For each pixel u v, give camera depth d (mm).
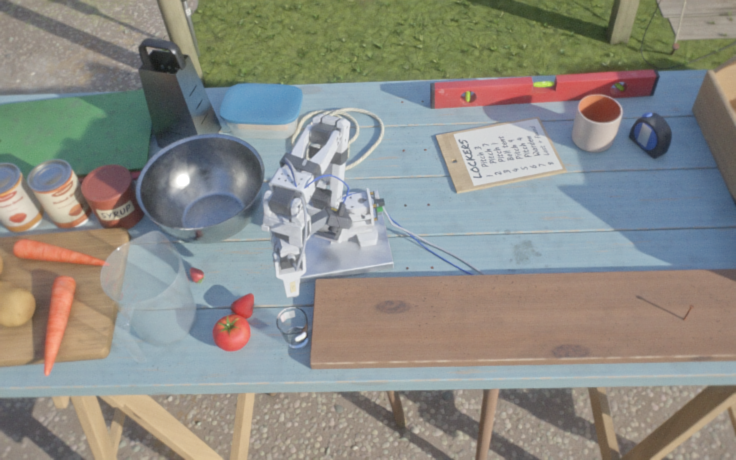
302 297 1178
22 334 1135
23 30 2980
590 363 1072
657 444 1394
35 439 1845
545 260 1199
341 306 1139
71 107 1466
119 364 1117
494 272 1189
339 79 2678
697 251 1194
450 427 1808
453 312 1122
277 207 966
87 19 3006
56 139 1408
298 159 999
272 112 1384
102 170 1265
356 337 1103
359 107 1460
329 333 1110
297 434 1817
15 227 1284
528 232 1240
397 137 1400
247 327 1106
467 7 2915
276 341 1128
